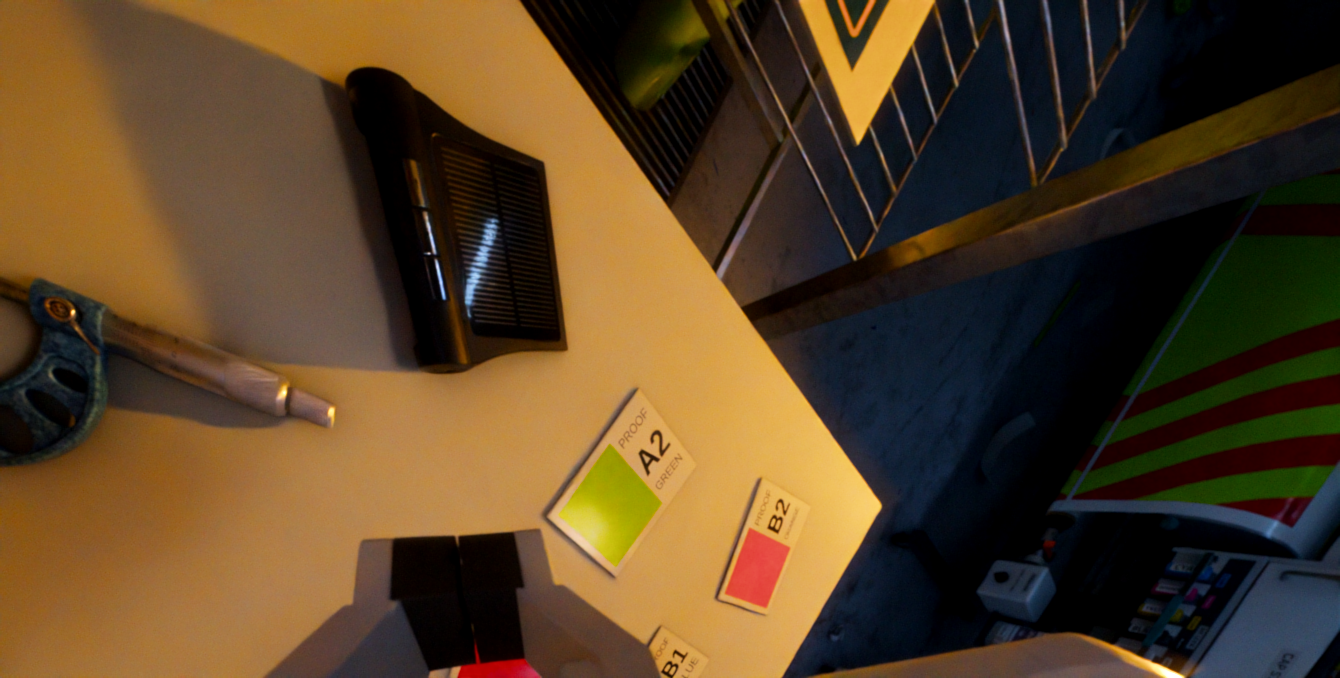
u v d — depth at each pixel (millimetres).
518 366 250
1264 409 1249
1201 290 1451
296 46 175
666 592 354
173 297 182
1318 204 1306
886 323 1478
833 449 385
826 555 430
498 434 257
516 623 78
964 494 2052
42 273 165
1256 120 232
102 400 178
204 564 216
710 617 386
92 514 193
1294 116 221
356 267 205
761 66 341
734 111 1039
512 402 255
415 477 245
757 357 319
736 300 1204
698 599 373
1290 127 221
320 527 233
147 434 192
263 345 199
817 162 1176
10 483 179
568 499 288
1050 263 1765
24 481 181
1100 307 2037
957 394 1778
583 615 69
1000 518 2285
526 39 205
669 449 309
